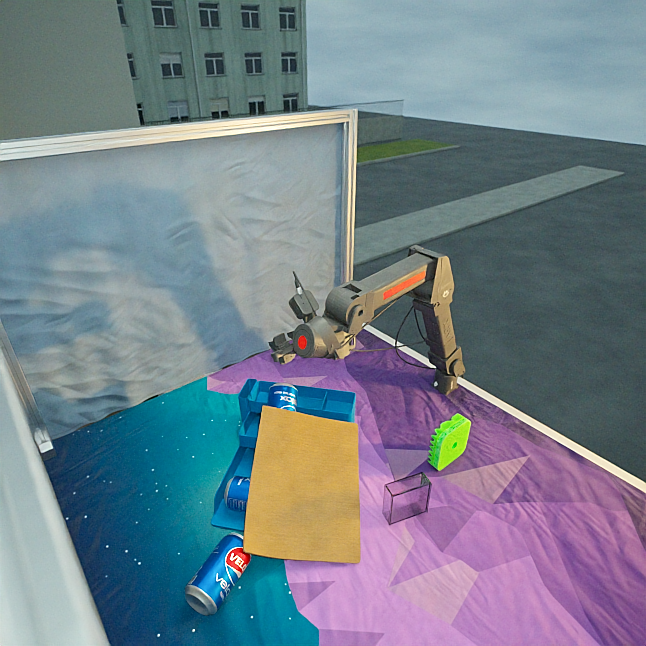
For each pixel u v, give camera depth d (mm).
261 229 1237
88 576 812
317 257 1414
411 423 1143
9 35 3562
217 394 1244
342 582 801
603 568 820
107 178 954
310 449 941
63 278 975
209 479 996
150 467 1025
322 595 782
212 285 1212
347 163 1297
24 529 147
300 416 964
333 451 951
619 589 788
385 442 1087
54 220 921
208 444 1085
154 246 1070
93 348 1081
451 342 1133
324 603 770
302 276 1398
